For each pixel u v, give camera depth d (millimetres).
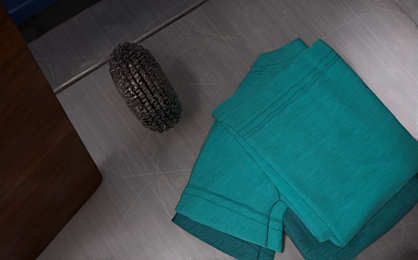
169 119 405
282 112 432
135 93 392
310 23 490
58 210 381
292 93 439
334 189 411
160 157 442
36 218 352
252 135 424
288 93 439
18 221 328
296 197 413
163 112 394
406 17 496
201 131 451
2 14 188
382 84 471
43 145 289
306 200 407
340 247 410
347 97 440
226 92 464
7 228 320
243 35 483
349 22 492
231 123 429
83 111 453
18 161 275
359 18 493
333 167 418
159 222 424
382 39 487
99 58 475
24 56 218
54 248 414
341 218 401
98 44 480
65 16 613
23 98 239
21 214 325
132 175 436
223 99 461
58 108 275
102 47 479
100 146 443
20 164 279
